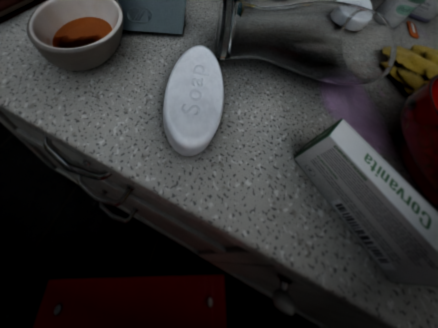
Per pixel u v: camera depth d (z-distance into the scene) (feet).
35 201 2.345
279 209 0.524
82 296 1.932
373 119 0.752
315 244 0.490
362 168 0.454
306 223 0.514
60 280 1.974
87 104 0.623
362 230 0.489
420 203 0.424
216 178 0.548
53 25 0.664
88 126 0.582
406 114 0.623
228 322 1.994
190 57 0.696
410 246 0.411
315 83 0.824
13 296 1.896
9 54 0.692
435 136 0.524
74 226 2.261
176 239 2.051
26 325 1.804
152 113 0.637
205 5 1.054
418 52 0.973
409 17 1.323
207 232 1.255
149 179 0.522
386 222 0.438
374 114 0.770
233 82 0.763
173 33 0.842
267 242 0.478
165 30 0.835
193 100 0.606
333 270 0.464
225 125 0.649
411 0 1.076
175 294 2.031
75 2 0.705
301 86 0.803
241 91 0.743
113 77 0.697
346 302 0.448
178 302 2.000
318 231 0.507
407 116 0.616
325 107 0.755
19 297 1.895
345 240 0.504
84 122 0.587
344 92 0.818
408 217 0.404
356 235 0.507
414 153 0.574
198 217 0.497
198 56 0.702
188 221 1.272
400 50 0.973
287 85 0.795
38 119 0.574
